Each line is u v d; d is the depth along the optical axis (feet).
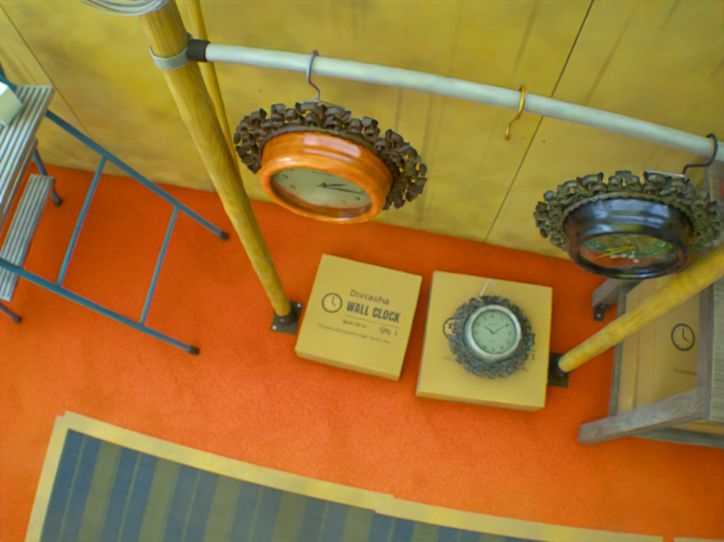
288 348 5.494
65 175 6.223
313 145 2.532
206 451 5.156
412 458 5.115
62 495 4.984
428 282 5.704
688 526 4.772
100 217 6.020
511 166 4.444
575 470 5.028
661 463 5.009
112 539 4.847
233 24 3.565
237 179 3.049
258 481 5.053
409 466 5.090
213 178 2.961
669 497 4.887
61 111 5.048
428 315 5.282
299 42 3.625
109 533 4.867
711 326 2.976
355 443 5.173
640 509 4.864
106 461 5.111
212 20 3.559
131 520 4.916
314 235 5.898
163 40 1.963
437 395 5.096
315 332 5.243
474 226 5.551
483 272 5.731
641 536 4.766
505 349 4.963
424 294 5.662
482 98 1.980
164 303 5.667
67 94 4.739
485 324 5.045
